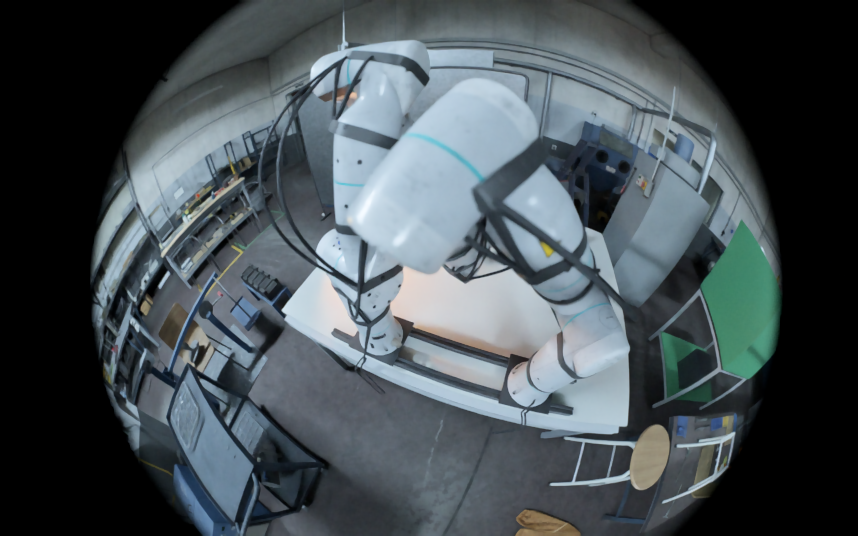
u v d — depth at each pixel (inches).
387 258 15.12
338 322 32.49
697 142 38.77
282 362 57.95
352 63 6.84
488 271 39.55
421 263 6.30
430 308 34.43
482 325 32.46
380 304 17.12
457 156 5.26
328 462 40.25
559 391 25.21
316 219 110.29
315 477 32.80
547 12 35.44
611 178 91.45
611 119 77.87
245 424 37.13
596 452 38.80
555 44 55.72
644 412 42.47
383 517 31.37
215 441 16.69
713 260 79.16
